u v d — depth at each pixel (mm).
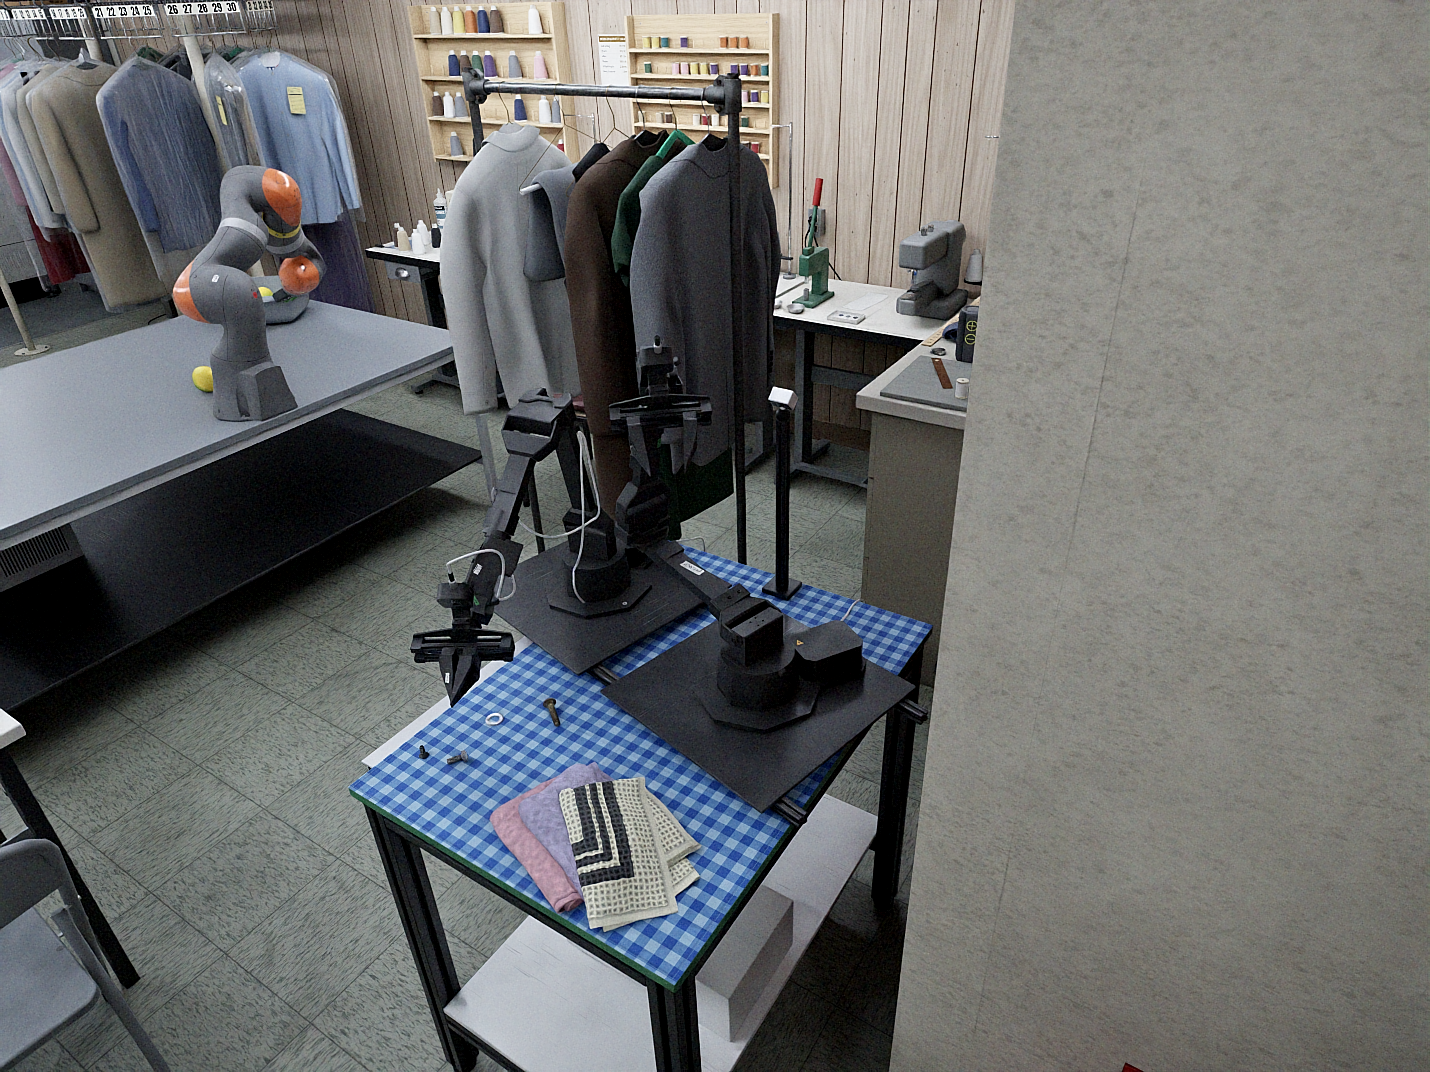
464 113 4464
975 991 1097
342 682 2868
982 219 3407
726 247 2264
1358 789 729
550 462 4140
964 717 916
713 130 3779
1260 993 871
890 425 2431
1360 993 811
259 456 3762
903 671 1644
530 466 1515
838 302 3539
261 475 3613
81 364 3332
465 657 1360
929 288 3313
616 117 4071
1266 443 652
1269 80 560
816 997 1936
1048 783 896
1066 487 749
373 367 3209
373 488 3488
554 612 1766
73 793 2503
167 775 2550
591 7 3895
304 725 2706
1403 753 697
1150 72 591
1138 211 631
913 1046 1217
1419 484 612
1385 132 541
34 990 1524
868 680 1567
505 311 2548
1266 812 782
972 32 3145
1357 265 577
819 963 2002
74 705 2816
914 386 2407
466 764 1465
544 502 3822
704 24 3643
